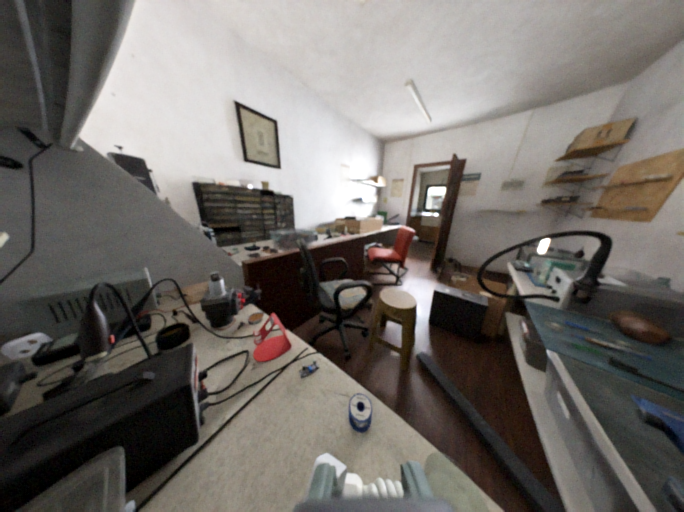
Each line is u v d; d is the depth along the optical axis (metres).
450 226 3.830
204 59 1.638
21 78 0.344
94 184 0.752
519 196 3.177
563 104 2.812
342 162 3.218
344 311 1.399
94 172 0.748
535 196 3.081
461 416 1.133
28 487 0.286
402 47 1.797
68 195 0.723
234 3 1.567
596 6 1.643
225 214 1.906
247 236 1.958
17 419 0.333
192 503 0.339
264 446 0.391
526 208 3.159
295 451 0.383
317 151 2.719
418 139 3.888
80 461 0.303
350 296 1.502
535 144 2.991
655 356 0.717
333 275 2.050
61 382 0.507
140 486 0.361
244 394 0.479
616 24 1.811
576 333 0.784
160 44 1.467
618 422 0.497
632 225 1.667
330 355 1.471
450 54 1.884
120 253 0.821
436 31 1.666
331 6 1.501
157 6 1.452
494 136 3.220
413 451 0.391
